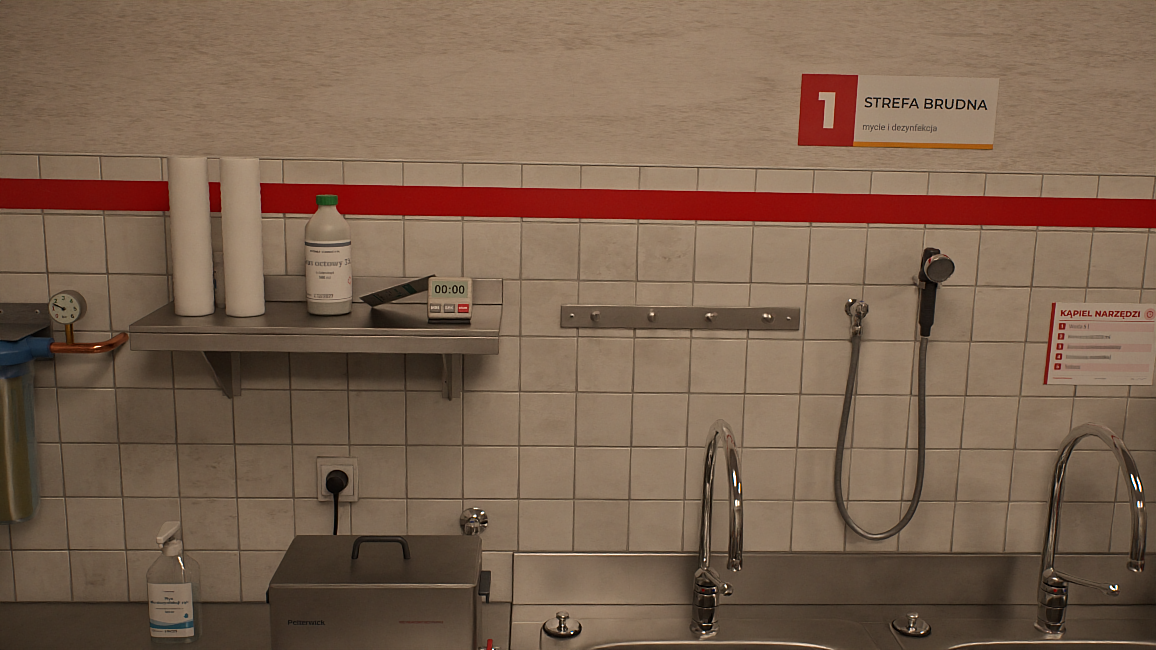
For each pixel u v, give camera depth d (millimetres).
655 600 2033
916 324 1956
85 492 1950
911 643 1906
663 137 1877
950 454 2007
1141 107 1902
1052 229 1931
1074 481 2029
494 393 1947
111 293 1881
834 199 1902
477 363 1934
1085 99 1895
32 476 1940
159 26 1805
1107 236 1937
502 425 1959
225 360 1874
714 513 2010
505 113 1857
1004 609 2047
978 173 1906
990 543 2046
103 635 1876
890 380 1974
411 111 1850
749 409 1973
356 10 1813
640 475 1989
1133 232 1940
